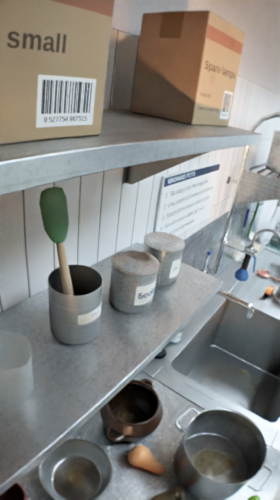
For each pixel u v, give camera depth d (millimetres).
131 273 561
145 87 520
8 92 188
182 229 1090
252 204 1871
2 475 297
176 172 909
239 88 1074
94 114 256
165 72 484
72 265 534
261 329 1592
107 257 781
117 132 303
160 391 1067
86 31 211
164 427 935
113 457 821
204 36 418
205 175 1080
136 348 523
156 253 661
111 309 608
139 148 269
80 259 701
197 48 433
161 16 451
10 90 188
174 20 439
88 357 491
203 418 864
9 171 173
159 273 681
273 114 1107
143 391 983
